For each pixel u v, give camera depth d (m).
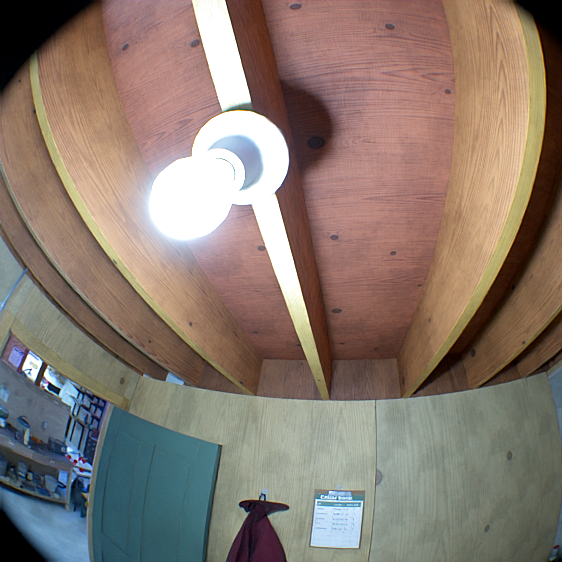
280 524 0.651
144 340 0.846
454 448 0.738
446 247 0.495
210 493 0.681
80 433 3.340
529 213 0.397
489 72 0.123
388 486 0.708
